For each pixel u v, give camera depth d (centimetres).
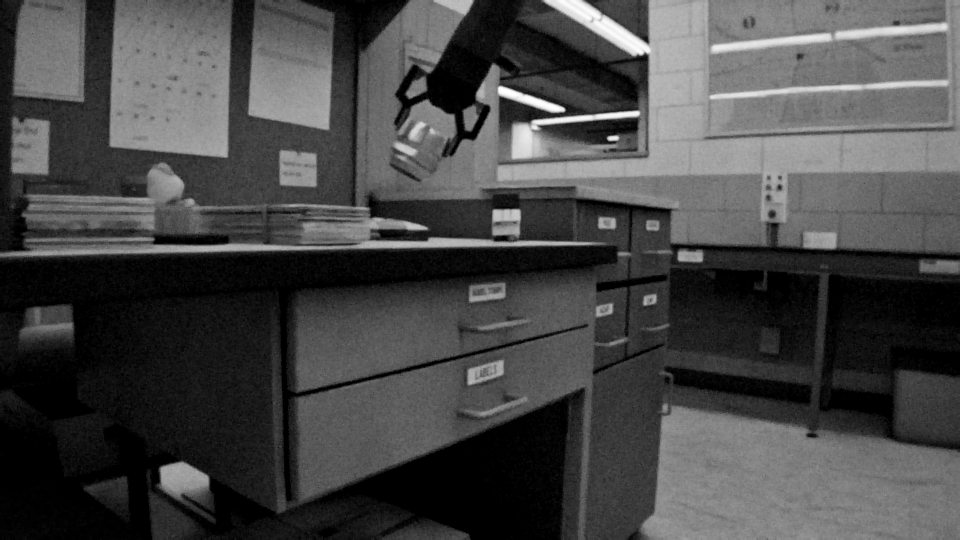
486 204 134.6
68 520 78.5
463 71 89.2
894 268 233.5
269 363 60.7
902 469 211.6
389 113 161.3
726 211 329.1
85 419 106.9
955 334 262.4
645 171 356.8
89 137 100.0
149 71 107.4
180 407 73.2
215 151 119.5
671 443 250.0
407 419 73.7
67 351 123.2
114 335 85.1
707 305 337.7
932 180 266.2
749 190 320.9
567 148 1139.3
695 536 169.5
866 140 283.6
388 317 70.3
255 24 124.5
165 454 122.0
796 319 308.6
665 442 251.4
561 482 125.8
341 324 64.8
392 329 70.9
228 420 66.3
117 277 43.7
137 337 80.0
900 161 274.6
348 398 66.1
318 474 63.2
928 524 167.0
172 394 74.4
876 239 283.2
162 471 207.3
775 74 308.7
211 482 161.6
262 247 61.6
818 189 299.2
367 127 155.6
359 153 149.0
